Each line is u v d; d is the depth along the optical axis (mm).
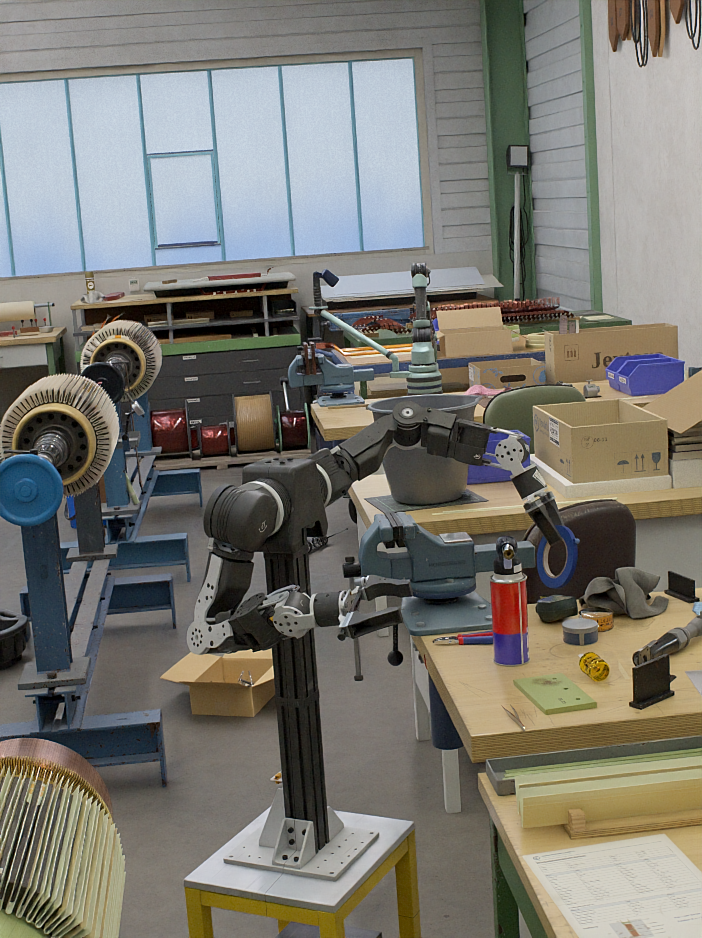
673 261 7517
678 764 2104
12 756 2533
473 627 2822
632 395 5683
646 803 2036
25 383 10655
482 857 3709
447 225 10767
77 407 4860
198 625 2501
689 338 7369
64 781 2534
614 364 5964
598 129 8680
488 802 2180
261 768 4394
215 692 4860
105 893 2227
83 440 4848
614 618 2843
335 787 4216
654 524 3900
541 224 10403
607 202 8625
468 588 2960
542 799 2013
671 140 7379
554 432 4115
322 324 8529
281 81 10504
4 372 10625
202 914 2678
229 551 2476
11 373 10631
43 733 4219
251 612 2397
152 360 7225
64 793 2407
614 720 2308
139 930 3448
